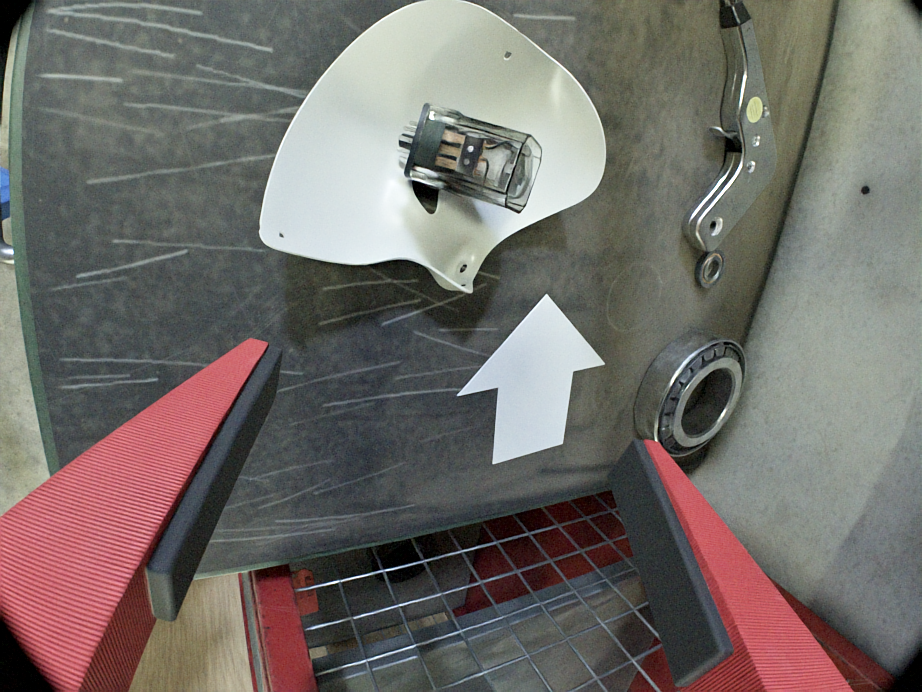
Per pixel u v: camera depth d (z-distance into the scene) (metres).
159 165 0.207
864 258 0.393
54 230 0.195
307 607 0.840
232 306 0.245
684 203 0.370
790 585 0.448
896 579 0.359
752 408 0.493
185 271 0.228
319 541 0.326
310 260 0.255
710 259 0.397
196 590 1.038
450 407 0.336
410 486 0.346
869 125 0.380
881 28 0.356
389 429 0.319
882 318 0.381
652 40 0.302
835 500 0.414
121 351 0.226
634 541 0.064
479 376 0.336
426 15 0.206
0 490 0.995
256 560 0.308
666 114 0.330
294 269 0.253
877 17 0.357
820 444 0.429
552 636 0.448
